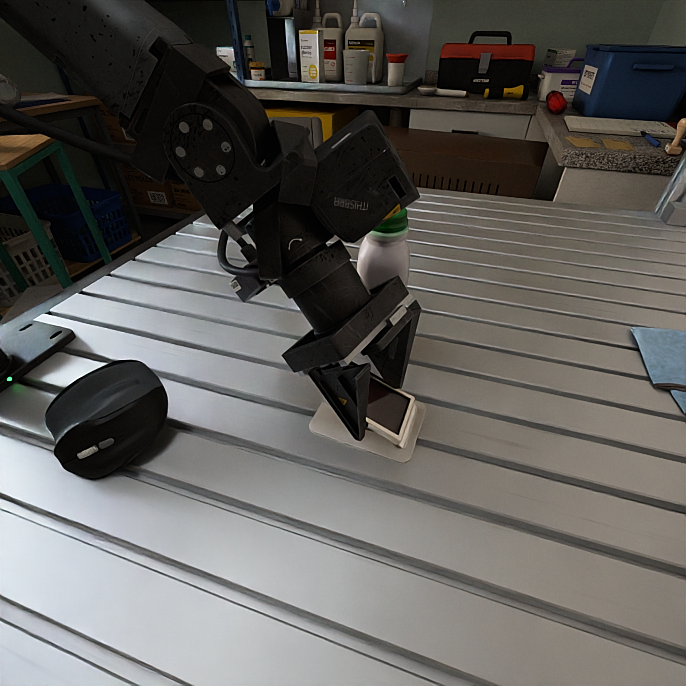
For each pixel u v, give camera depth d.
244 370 0.424
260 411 0.378
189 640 0.236
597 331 0.486
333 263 0.274
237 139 0.216
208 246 0.668
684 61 1.072
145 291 0.550
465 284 0.574
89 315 0.503
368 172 0.235
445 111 1.597
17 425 0.362
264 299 0.537
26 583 0.259
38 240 1.186
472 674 0.224
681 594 0.258
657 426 0.368
